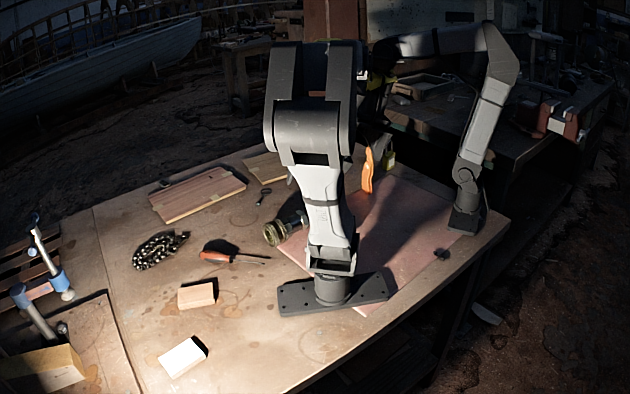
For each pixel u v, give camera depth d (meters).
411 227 0.802
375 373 1.061
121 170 2.985
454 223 0.785
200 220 0.875
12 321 0.568
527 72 1.919
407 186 0.951
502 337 1.353
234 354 0.547
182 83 5.220
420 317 1.520
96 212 0.933
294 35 1.728
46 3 6.773
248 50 3.460
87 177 2.932
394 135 1.763
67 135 4.034
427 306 1.570
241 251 0.770
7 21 6.219
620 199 2.107
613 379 0.991
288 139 0.373
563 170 2.074
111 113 4.571
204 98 4.652
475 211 0.802
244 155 1.171
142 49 4.531
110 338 0.543
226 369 0.521
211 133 3.523
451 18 1.635
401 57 0.699
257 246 0.782
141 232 0.843
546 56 2.262
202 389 0.487
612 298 1.372
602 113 2.031
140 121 4.121
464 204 0.804
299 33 1.688
